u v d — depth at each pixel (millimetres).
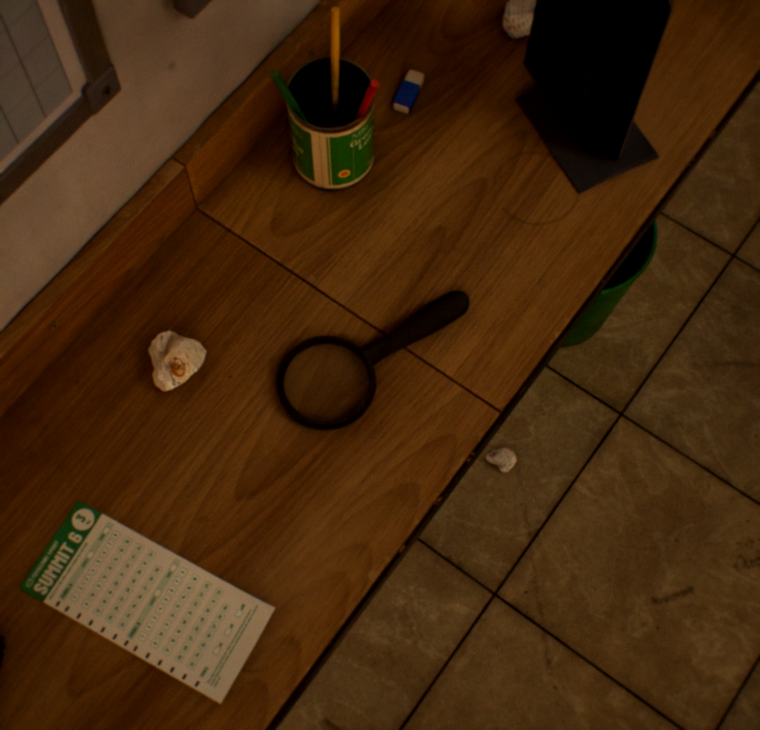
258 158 1069
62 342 979
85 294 964
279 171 1063
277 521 929
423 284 1016
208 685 872
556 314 1005
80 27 752
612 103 981
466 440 957
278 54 1030
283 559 916
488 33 1128
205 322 1000
